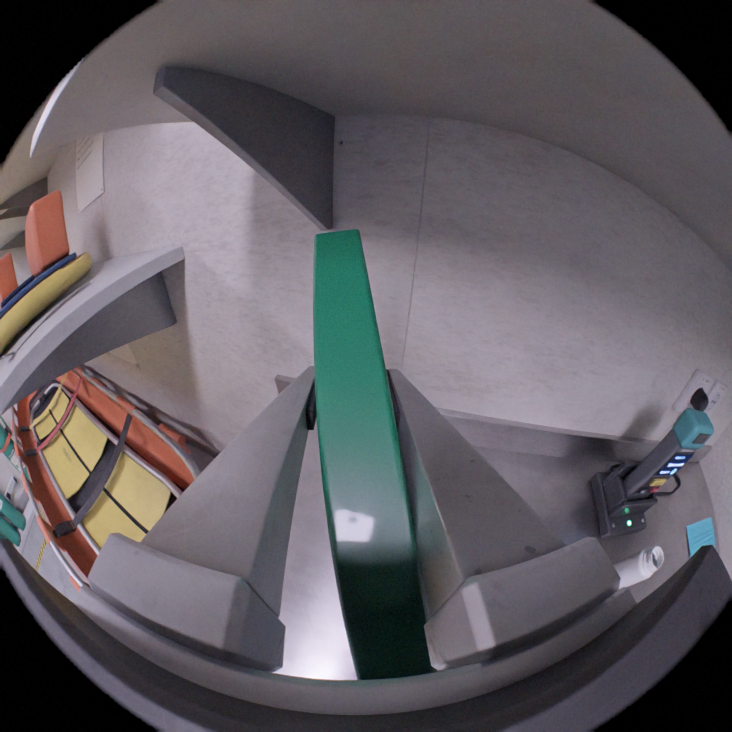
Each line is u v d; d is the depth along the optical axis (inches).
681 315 6.82
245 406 19.28
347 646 6.51
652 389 9.74
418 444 2.21
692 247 4.73
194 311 14.34
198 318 14.63
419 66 2.68
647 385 9.75
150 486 21.23
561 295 8.97
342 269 3.39
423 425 2.52
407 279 10.42
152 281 12.34
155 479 21.76
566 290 8.77
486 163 6.86
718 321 5.42
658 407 10.20
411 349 12.49
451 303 10.60
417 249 9.58
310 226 9.82
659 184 3.21
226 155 8.07
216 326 14.66
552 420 13.04
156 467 24.68
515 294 9.59
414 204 8.48
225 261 11.64
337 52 2.20
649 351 8.69
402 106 5.43
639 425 11.44
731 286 3.80
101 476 20.51
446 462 1.98
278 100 3.92
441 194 8.02
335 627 7.21
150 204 9.92
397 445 2.33
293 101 4.41
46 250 5.50
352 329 2.91
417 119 6.38
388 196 8.49
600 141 3.28
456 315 10.87
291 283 11.72
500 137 6.07
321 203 8.12
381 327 12.13
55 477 15.29
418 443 2.23
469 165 7.08
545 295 9.21
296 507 11.69
